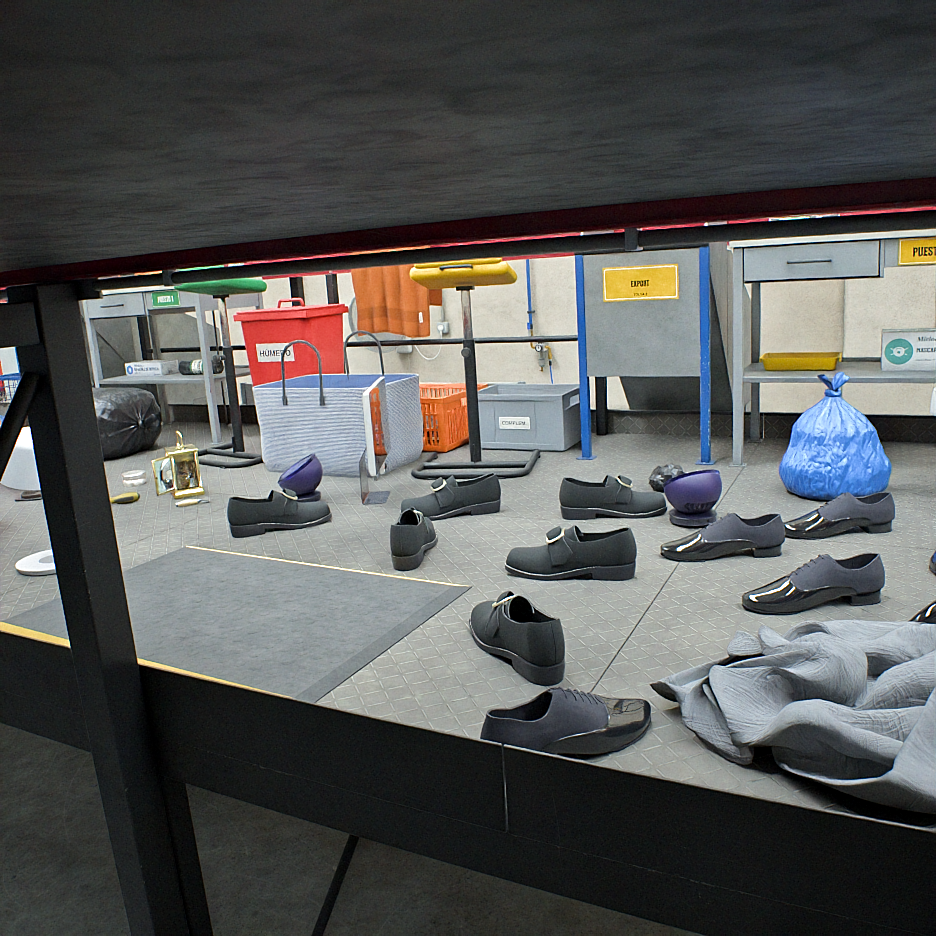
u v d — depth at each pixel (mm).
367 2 168
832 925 885
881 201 701
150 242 835
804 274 2511
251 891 2532
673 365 2783
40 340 1140
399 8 174
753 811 892
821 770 1069
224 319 3325
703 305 2689
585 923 2321
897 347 2591
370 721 1116
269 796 1255
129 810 1305
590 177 525
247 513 2303
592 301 2860
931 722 1024
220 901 2494
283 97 248
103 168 352
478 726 1261
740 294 2612
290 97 249
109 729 1276
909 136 408
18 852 2762
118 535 2414
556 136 356
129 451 3620
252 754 1242
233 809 2954
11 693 1517
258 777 1256
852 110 327
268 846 2741
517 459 3063
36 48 179
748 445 3040
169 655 1553
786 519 2153
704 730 1163
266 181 438
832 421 2258
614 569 1805
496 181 515
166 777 1379
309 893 2511
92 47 183
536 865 1051
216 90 233
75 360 1185
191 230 725
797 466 2288
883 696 1107
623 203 756
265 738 1220
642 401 3422
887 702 1108
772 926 918
